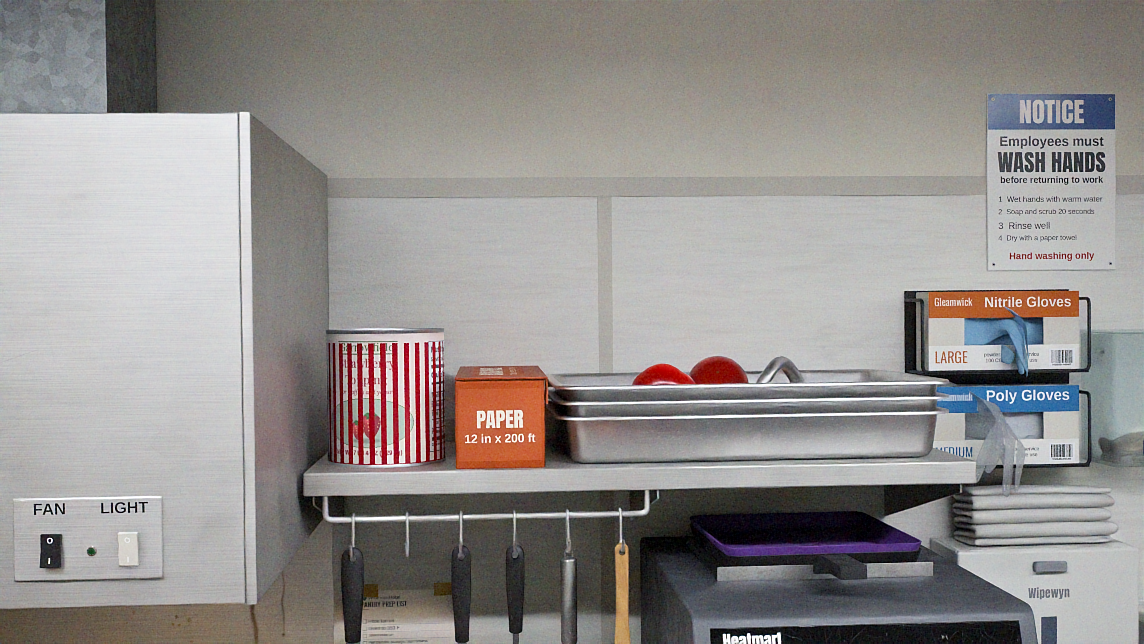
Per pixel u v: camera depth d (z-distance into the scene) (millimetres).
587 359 2001
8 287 1319
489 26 1982
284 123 1964
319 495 1621
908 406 1700
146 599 1333
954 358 1967
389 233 1977
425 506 1989
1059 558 1928
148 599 1333
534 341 1995
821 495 2029
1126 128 2050
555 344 1997
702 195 2005
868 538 1842
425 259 1982
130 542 1320
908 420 1701
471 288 1987
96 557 1325
